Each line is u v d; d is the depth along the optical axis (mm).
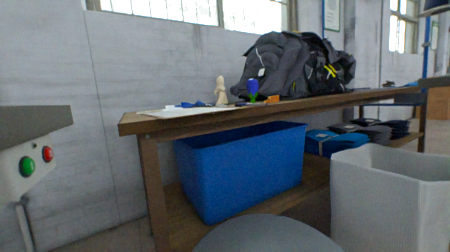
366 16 2093
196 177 629
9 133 163
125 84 1027
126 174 1065
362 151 846
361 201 626
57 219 921
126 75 1026
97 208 1005
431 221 543
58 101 888
